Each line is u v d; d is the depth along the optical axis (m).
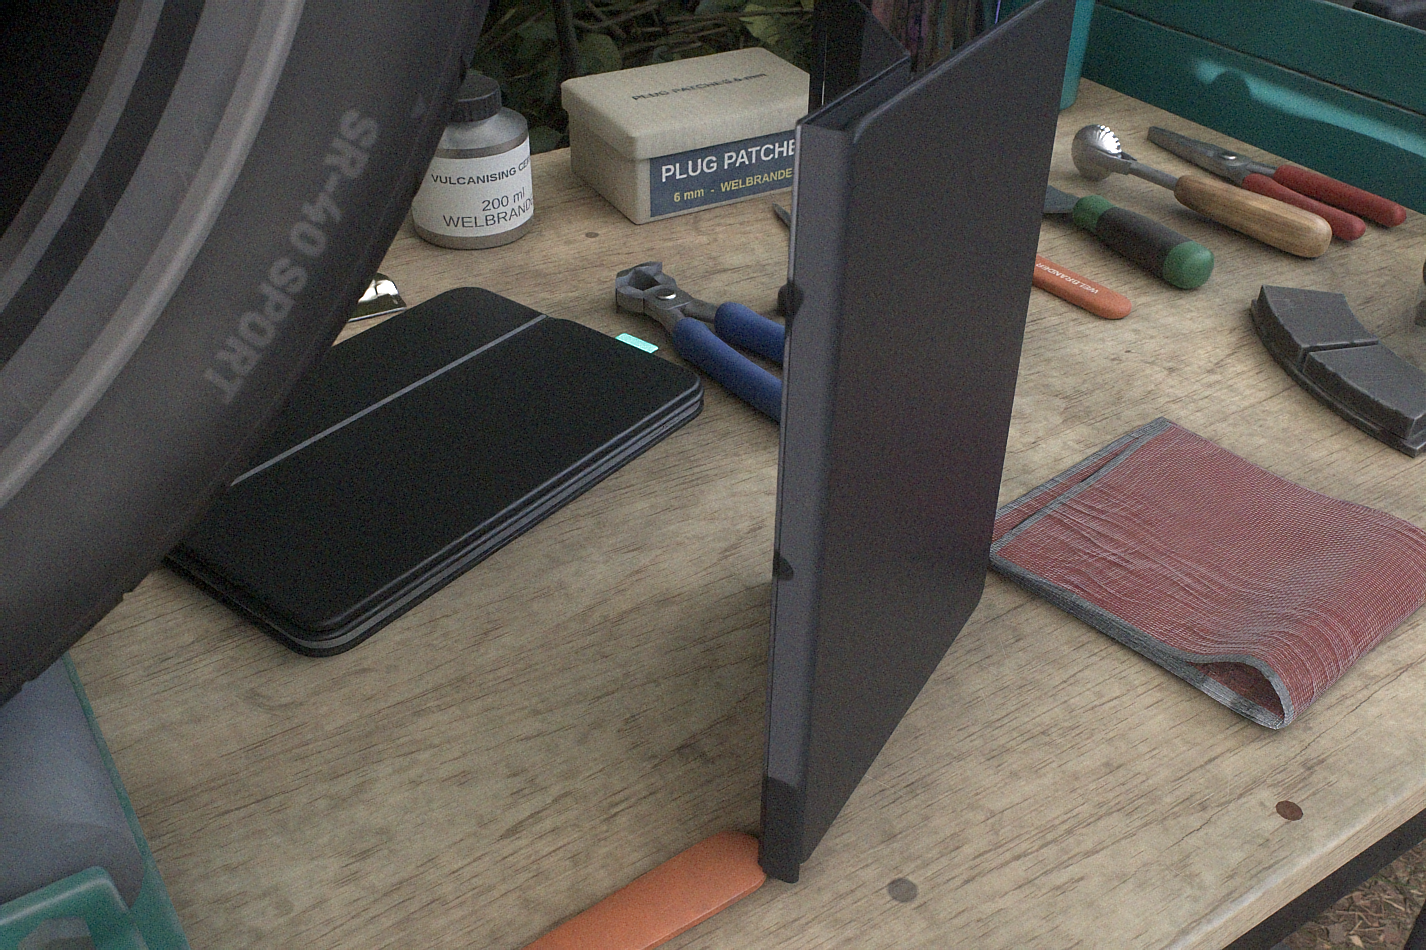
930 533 0.486
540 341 0.732
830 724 0.446
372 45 0.305
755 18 1.636
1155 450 0.672
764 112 0.887
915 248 0.386
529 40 1.867
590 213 0.903
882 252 0.364
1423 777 0.513
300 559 0.580
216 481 0.340
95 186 0.308
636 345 0.734
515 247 0.860
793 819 0.446
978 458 0.515
